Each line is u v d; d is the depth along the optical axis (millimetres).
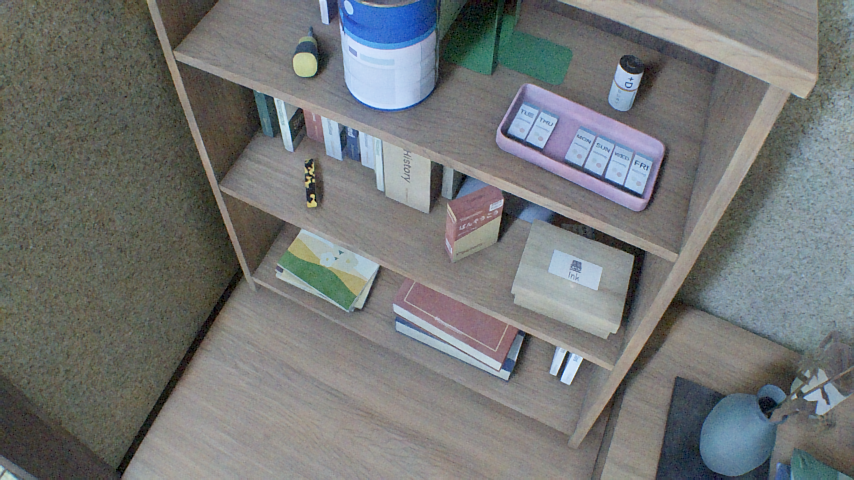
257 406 1245
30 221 793
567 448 1212
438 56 807
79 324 955
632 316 925
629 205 720
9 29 663
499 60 851
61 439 954
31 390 884
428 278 1003
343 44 759
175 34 853
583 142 766
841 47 758
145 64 917
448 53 856
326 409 1246
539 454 1206
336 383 1275
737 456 968
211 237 1267
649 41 869
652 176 742
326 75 833
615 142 768
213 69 848
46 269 849
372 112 799
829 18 740
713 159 664
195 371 1279
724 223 1087
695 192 718
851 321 1095
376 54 727
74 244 892
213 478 1167
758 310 1202
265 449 1201
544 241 972
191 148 1104
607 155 757
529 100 809
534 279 937
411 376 1286
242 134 1114
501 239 1043
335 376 1283
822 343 1142
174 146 1055
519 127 776
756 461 964
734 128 596
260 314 1351
